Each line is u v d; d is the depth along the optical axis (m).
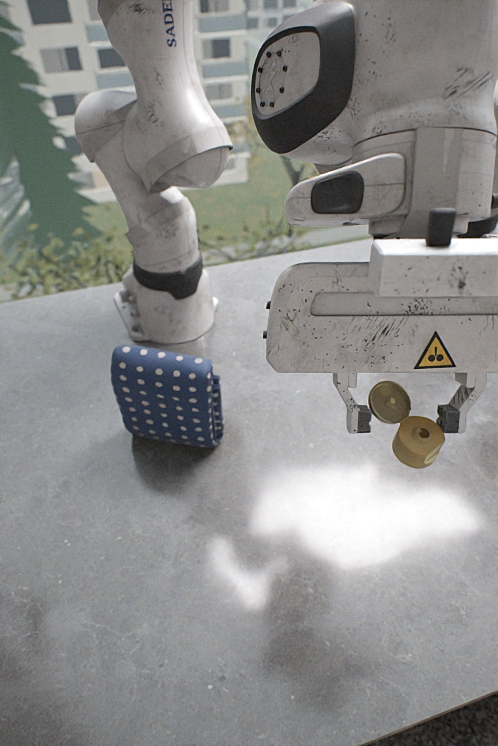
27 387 0.832
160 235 0.776
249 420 0.773
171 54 0.630
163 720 0.492
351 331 0.330
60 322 0.959
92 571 0.603
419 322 0.328
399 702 0.501
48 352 0.896
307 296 0.324
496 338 0.330
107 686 0.514
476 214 0.297
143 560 0.612
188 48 0.647
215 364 0.867
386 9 0.281
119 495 0.679
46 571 0.603
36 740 0.482
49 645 0.543
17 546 0.627
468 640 0.541
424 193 0.286
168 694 0.508
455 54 0.273
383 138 0.293
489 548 0.617
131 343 0.911
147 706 0.501
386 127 0.291
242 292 1.024
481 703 1.109
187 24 0.635
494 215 0.953
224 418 0.777
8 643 0.546
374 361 0.333
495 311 0.329
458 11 0.267
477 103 0.283
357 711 0.496
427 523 0.642
